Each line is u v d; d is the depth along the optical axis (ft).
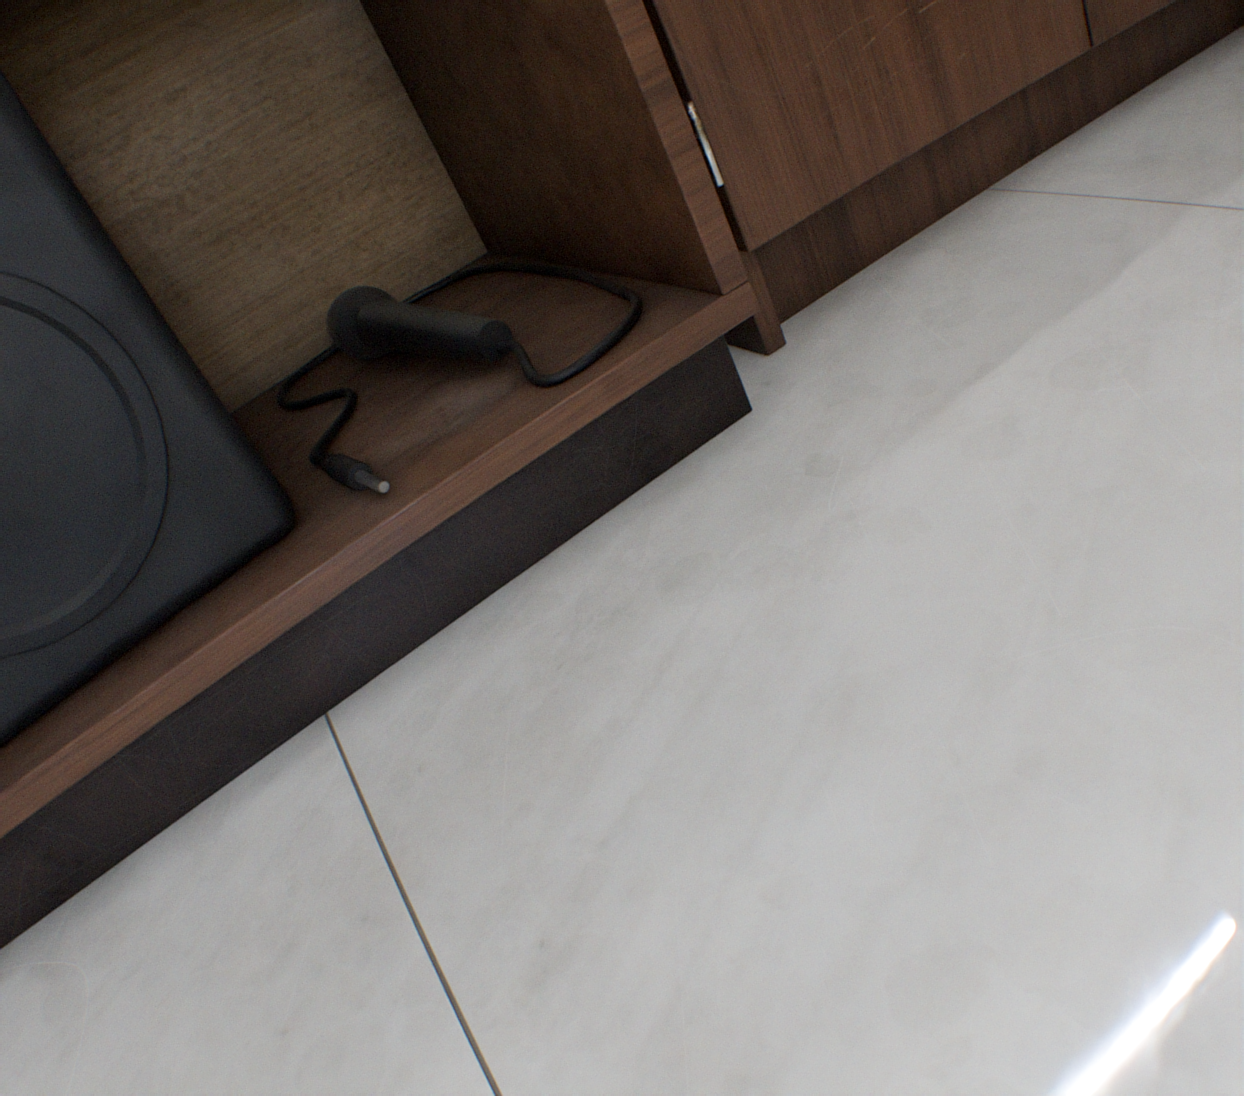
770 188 1.742
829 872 0.963
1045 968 0.787
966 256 1.968
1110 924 0.792
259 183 2.135
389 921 1.152
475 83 1.833
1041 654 1.068
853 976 0.860
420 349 1.800
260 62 2.034
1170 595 1.049
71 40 1.822
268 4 1.994
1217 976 0.713
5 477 1.208
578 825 1.158
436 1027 0.998
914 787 1.001
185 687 1.317
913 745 1.046
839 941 0.896
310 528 1.483
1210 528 1.100
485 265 2.286
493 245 2.398
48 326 1.189
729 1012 0.882
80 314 1.199
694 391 1.720
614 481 1.704
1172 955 0.745
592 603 1.520
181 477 1.358
